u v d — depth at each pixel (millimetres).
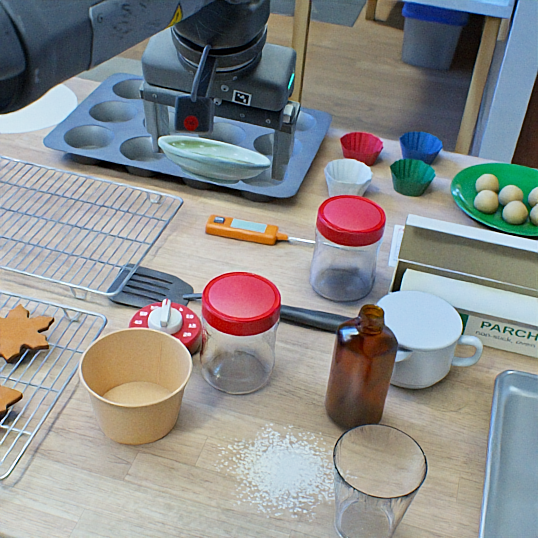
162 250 1147
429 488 863
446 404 958
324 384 969
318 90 3617
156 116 705
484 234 1017
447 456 898
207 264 1130
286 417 925
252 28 583
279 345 1015
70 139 1323
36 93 410
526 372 974
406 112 3514
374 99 3588
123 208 1219
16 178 1260
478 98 2643
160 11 469
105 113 1407
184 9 490
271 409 933
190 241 1167
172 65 631
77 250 1133
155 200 1241
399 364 946
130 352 922
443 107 3575
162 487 840
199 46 605
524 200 1303
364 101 3566
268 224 1184
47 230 1163
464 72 3873
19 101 413
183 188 1272
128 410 831
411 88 3699
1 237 1112
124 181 1275
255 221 1217
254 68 630
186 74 633
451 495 858
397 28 4234
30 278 1080
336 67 3815
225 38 581
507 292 1032
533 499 860
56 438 878
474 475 880
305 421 923
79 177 1240
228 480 852
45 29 397
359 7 4426
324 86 3652
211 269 1122
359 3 4472
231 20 570
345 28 4185
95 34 427
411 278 1039
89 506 816
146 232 1177
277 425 915
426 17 3720
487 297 1022
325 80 3700
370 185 1317
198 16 577
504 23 2459
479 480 876
